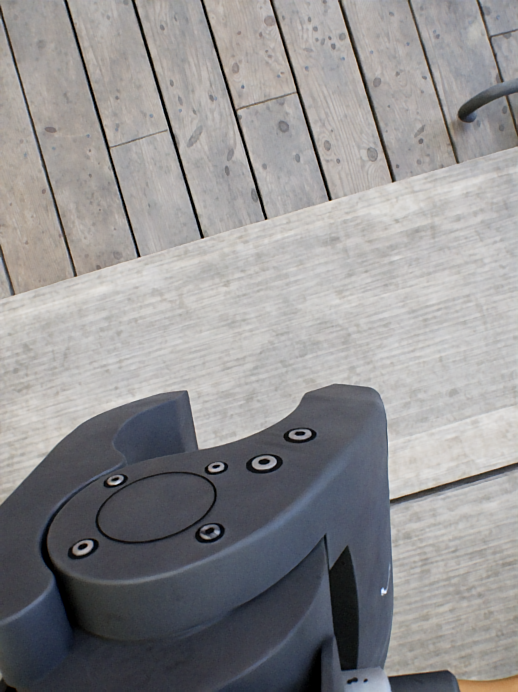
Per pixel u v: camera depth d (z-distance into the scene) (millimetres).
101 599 76
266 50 1044
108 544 83
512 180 291
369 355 293
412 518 294
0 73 1050
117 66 1047
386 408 294
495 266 292
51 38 1048
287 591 85
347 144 1045
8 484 297
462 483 300
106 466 112
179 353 295
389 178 1045
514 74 1039
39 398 296
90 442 126
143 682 70
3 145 1052
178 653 75
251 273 293
